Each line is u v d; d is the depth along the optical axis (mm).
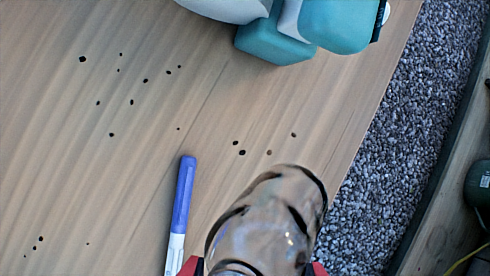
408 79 1495
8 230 241
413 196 1534
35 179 246
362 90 326
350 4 194
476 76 1566
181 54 275
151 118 270
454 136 1534
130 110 265
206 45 280
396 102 1478
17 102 239
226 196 292
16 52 237
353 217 1440
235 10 244
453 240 1500
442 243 1477
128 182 267
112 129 262
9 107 238
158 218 276
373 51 329
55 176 251
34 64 242
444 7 1555
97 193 261
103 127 260
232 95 289
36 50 242
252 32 248
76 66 251
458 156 1477
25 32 238
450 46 1565
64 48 248
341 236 1427
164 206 277
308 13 197
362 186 1444
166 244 278
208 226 288
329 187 321
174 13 271
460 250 1522
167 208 277
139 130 268
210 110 284
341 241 1425
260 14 239
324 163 318
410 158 1516
